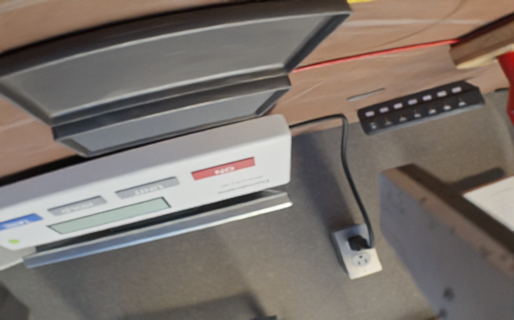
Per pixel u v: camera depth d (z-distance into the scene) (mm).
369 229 557
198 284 675
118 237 368
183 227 376
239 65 161
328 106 394
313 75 230
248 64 163
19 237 323
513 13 161
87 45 91
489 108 760
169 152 288
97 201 300
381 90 353
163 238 672
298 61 162
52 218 309
